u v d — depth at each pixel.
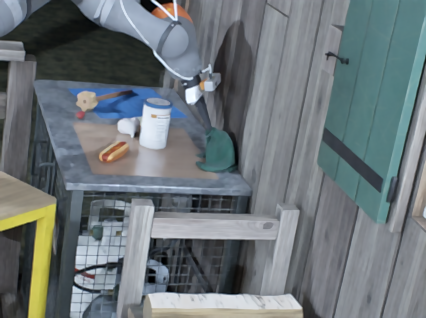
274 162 2.373
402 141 1.673
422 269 1.656
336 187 2.014
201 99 2.585
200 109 2.591
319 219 2.094
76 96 3.088
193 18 3.174
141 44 7.760
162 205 3.476
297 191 2.223
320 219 2.088
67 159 2.520
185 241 3.153
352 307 1.916
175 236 2.047
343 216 1.975
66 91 3.127
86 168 2.478
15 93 3.192
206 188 2.477
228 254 2.591
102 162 2.536
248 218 2.093
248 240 2.547
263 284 2.191
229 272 2.614
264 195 2.432
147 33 2.446
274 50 2.409
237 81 2.690
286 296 2.041
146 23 2.442
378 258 1.816
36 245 2.470
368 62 1.785
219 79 2.592
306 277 2.150
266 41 2.471
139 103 3.121
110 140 2.719
